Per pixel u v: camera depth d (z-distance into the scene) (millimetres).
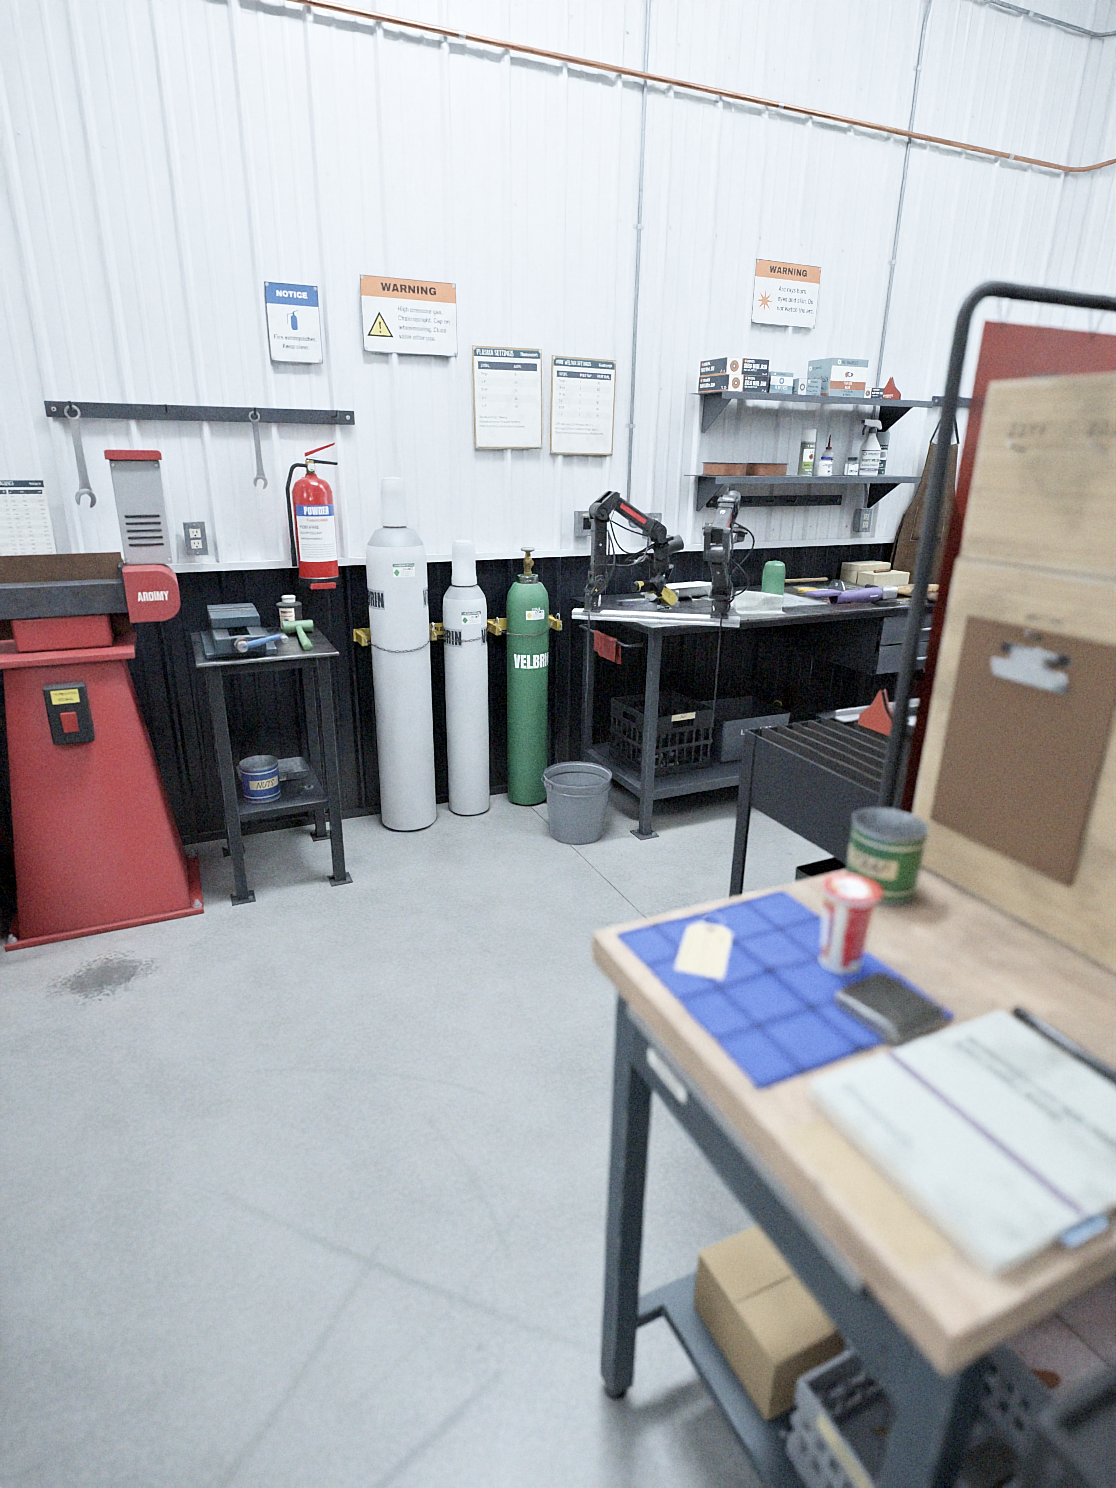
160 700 3133
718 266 3534
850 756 1944
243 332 2878
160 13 2523
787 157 3514
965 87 3767
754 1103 837
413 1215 1736
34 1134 1924
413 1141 1921
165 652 3072
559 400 3398
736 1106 853
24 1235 1679
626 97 3169
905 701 1373
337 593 3287
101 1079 2093
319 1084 2088
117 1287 1579
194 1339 1489
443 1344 1488
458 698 3435
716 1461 1322
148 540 2646
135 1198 1765
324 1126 1960
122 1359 1455
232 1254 1647
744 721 3675
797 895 1231
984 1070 861
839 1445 1047
